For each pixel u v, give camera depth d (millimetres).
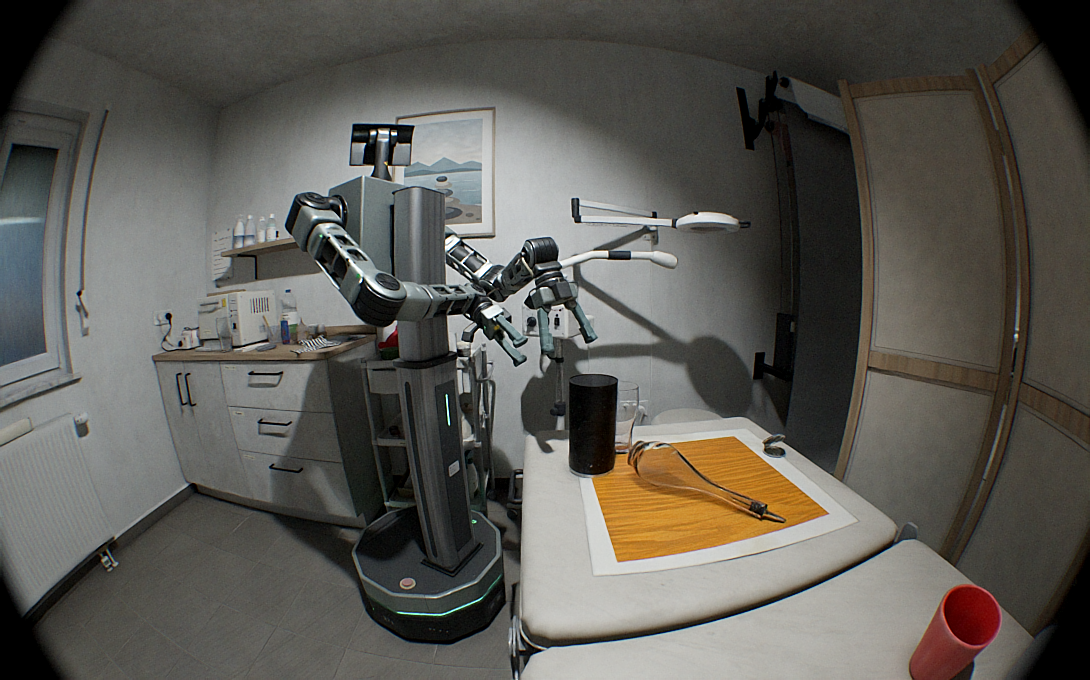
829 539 413
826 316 1546
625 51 1523
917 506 501
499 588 1021
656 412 1864
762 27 1112
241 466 1314
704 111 1594
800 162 1404
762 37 1195
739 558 432
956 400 436
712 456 767
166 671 322
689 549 470
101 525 571
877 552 368
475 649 863
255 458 1308
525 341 826
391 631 892
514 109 1575
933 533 439
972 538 311
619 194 1669
